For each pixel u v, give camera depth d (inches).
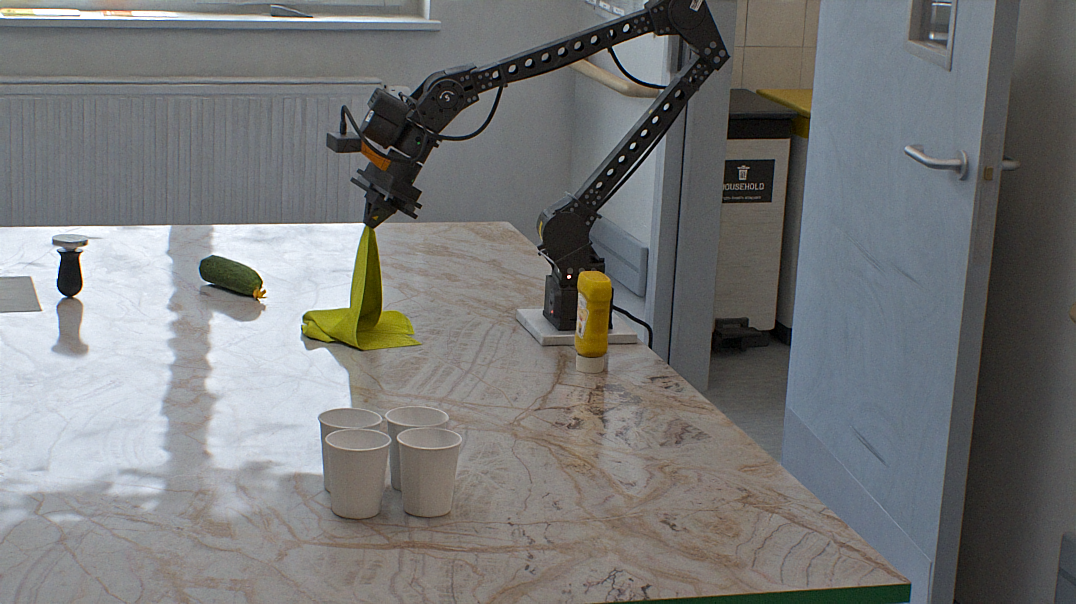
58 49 236.47
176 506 102.12
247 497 103.81
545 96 255.92
